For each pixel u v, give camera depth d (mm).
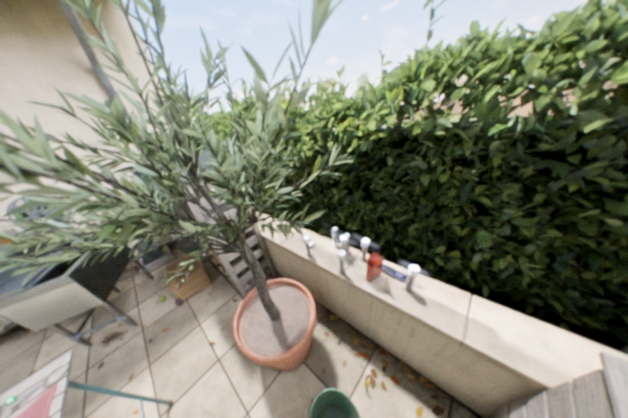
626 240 527
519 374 552
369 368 1048
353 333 1219
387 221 1073
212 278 1931
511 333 631
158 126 423
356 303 1069
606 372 366
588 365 525
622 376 353
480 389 737
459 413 838
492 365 637
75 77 1622
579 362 535
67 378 611
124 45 1775
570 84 475
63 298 1186
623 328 659
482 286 927
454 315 717
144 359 1318
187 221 424
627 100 425
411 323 823
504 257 705
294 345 877
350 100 975
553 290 773
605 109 467
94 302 1288
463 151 685
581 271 677
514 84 540
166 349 1356
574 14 451
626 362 368
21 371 1391
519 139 587
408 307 777
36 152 182
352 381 1012
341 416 899
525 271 721
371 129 875
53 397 561
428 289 830
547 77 488
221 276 1931
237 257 1528
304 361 1137
